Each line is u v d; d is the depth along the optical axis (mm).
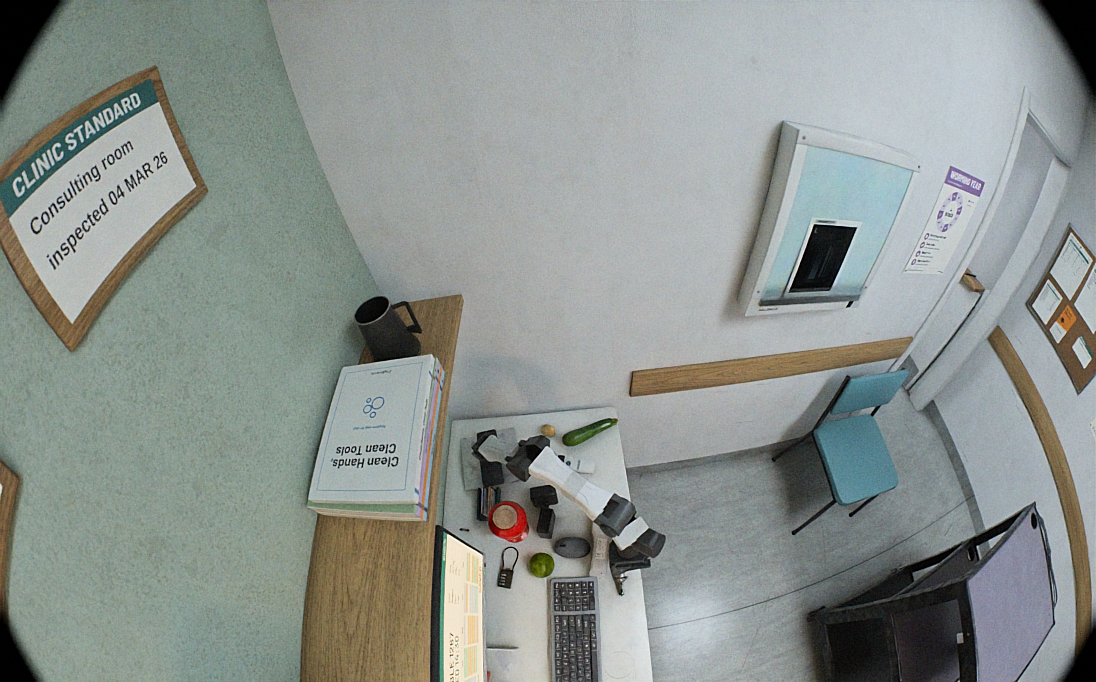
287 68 394
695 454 1712
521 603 870
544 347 1023
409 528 477
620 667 726
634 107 535
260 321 422
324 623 376
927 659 465
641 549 691
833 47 377
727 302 915
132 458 186
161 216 220
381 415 536
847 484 1171
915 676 448
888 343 1068
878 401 1204
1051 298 541
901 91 394
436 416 592
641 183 655
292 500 442
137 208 183
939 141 448
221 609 243
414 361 603
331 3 326
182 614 183
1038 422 660
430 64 454
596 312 928
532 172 632
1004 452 932
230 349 359
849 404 1204
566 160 616
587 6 394
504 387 1163
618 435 1184
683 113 539
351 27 372
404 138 553
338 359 631
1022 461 761
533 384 1158
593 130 571
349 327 680
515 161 613
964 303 1216
